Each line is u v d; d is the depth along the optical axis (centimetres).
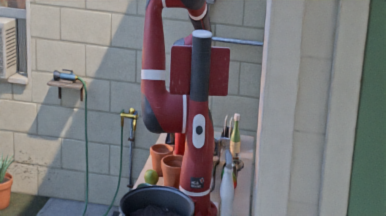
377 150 129.3
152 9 217.7
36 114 411.1
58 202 416.5
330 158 131.3
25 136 416.0
